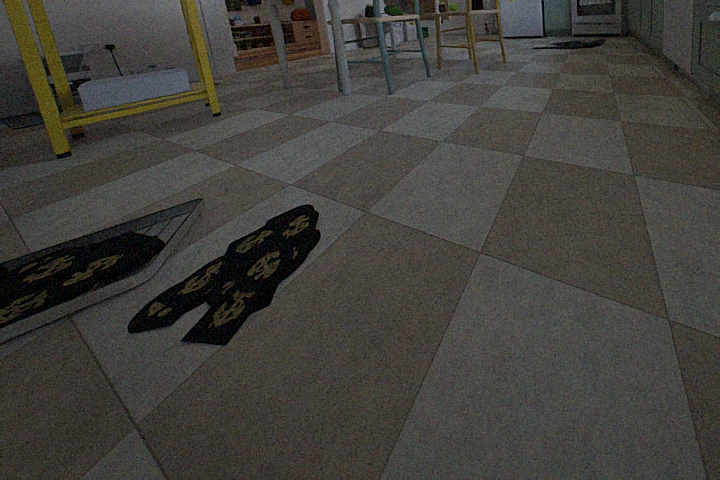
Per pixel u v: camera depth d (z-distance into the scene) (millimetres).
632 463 230
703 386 273
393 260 435
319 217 541
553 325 333
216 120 1140
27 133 1133
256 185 662
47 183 733
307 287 400
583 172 629
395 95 1329
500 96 1211
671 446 238
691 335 314
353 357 314
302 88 1588
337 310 366
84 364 324
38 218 593
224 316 362
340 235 493
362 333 338
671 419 253
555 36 3286
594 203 530
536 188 585
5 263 453
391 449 246
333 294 388
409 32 3989
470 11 1618
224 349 330
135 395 294
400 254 445
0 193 700
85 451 257
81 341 349
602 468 229
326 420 266
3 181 759
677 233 451
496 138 822
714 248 420
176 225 540
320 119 1074
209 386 297
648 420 253
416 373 297
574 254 425
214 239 502
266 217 551
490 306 359
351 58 2641
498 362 301
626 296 360
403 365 304
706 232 449
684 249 422
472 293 377
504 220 502
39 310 381
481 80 1505
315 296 387
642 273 389
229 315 363
